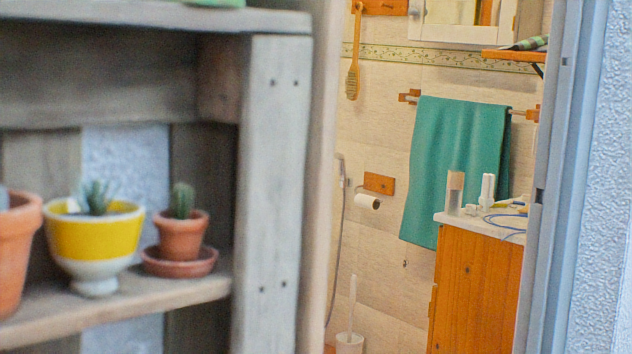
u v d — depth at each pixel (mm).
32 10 484
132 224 582
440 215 1925
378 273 2912
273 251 658
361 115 2917
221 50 643
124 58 625
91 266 573
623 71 1445
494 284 1822
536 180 1536
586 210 1522
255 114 617
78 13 505
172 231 640
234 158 755
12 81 566
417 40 2496
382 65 2817
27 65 572
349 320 2906
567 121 1468
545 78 1504
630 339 1557
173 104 665
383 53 2807
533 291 1547
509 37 2233
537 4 2275
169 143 705
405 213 2669
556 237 1512
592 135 1502
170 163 707
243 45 621
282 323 680
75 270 577
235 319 653
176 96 666
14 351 622
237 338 652
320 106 656
